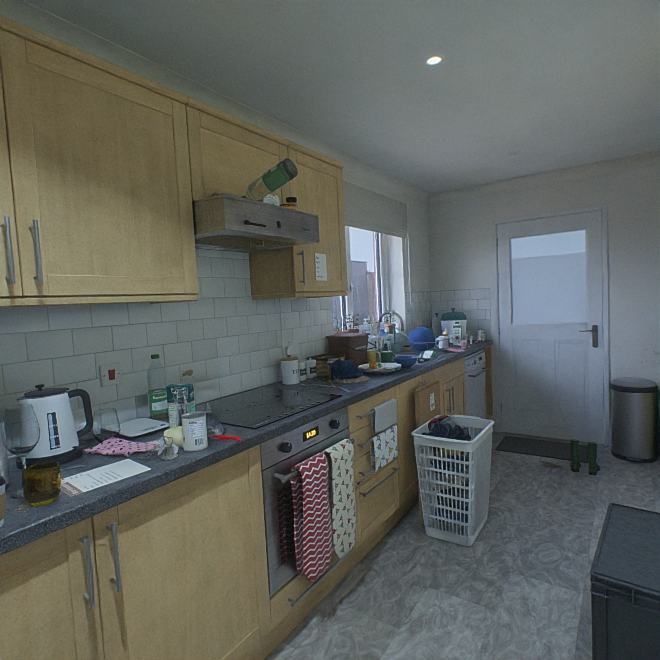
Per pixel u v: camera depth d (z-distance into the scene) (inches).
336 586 81.53
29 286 47.60
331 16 61.37
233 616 57.45
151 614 47.61
